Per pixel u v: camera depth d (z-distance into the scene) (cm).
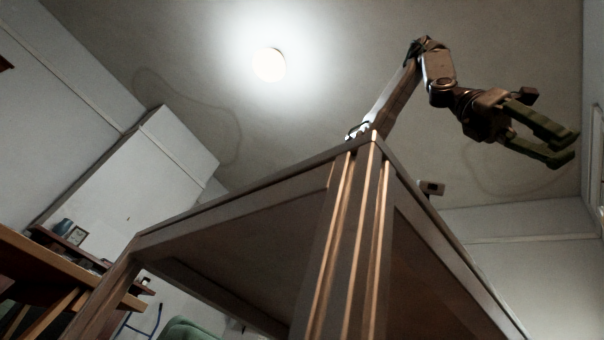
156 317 316.6
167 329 126.0
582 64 200.9
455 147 276.4
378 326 16.7
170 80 311.2
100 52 309.2
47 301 98.8
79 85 298.2
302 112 295.0
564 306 228.5
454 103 51.9
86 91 302.5
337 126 295.9
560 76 209.8
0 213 233.1
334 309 15.8
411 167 308.8
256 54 241.8
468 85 231.7
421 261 28.6
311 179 27.1
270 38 247.5
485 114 45.1
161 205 312.2
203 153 372.1
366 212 19.7
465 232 309.9
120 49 299.1
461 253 32.5
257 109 308.0
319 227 21.3
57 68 285.0
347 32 227.2
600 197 226.8
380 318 17.1
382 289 18.2
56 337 222.9
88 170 290.1
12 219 238.2
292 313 65.4
